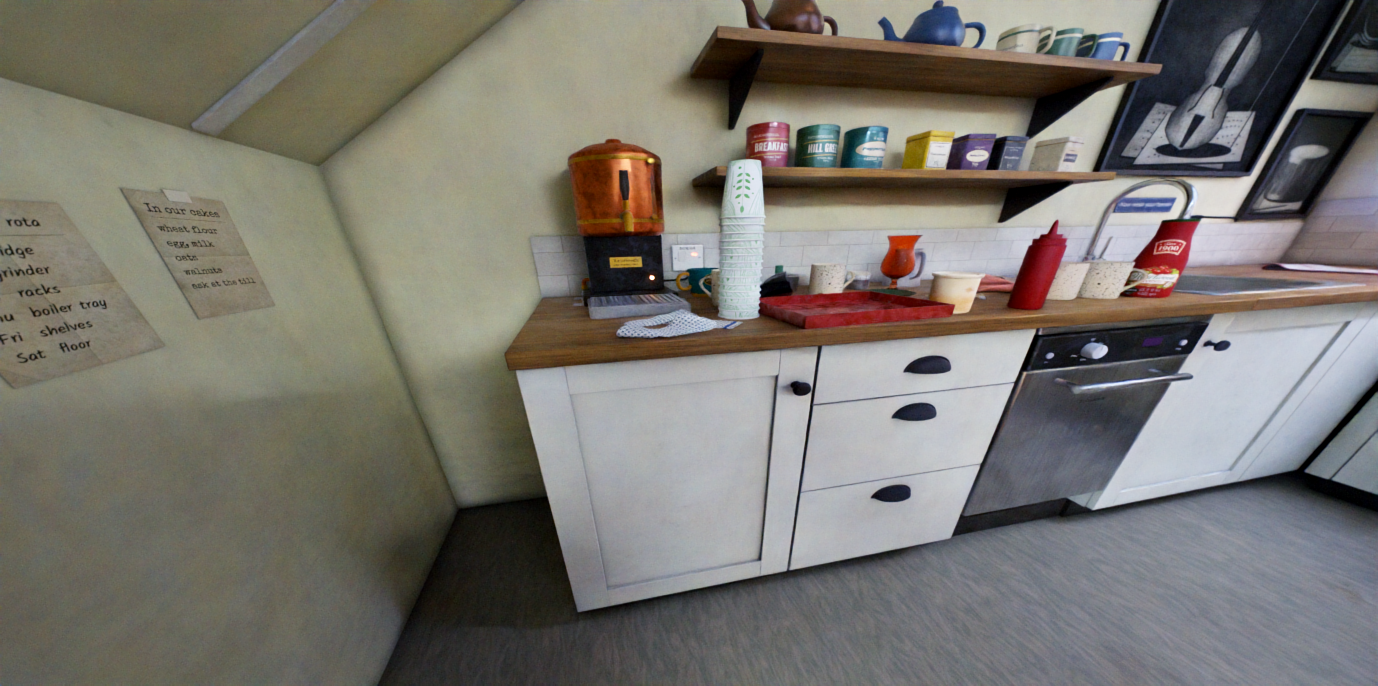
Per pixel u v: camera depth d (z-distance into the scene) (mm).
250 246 656
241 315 620
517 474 1331
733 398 715
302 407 718
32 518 370
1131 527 1197
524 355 558
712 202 1071
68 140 437
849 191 1138
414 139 876
